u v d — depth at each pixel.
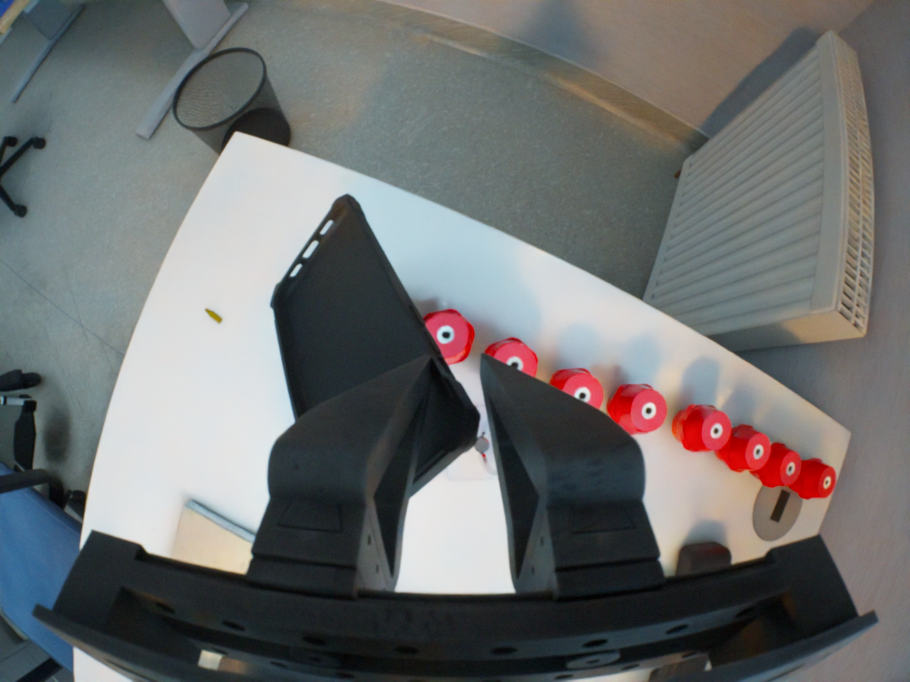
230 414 0.309
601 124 1.113
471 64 1.110
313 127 1.077
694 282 0.714
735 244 0.608
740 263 0.581
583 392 0.278
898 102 0.316
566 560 0.062
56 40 1.061
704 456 0.322
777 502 0.320
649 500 0.318
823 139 0.411
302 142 1.073
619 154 1.108
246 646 0.067
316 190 0.324
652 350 0.326
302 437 0.076
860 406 0.343
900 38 0.280
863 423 0.330
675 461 0.321
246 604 0.055
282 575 0.059
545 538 0.070
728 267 0.615
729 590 0.055
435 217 0.326
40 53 1.026
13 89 1.050
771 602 0.054
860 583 0.245
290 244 0.320
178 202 1.048
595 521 0.068
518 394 0.102
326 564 0.062
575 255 1.080
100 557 0.056
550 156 1.097
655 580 0.058
